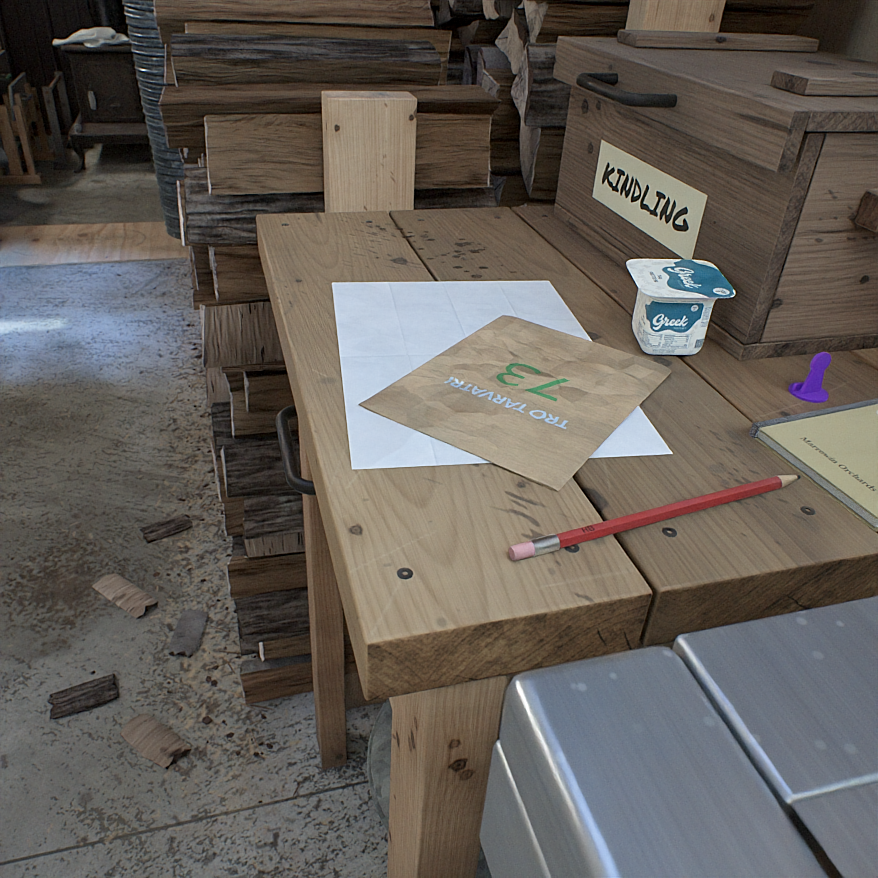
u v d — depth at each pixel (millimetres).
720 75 531
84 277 2629
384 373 482
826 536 371
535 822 181
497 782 209
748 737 181
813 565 355
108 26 3867
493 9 961
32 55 4027
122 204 3312
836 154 455
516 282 622
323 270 623
